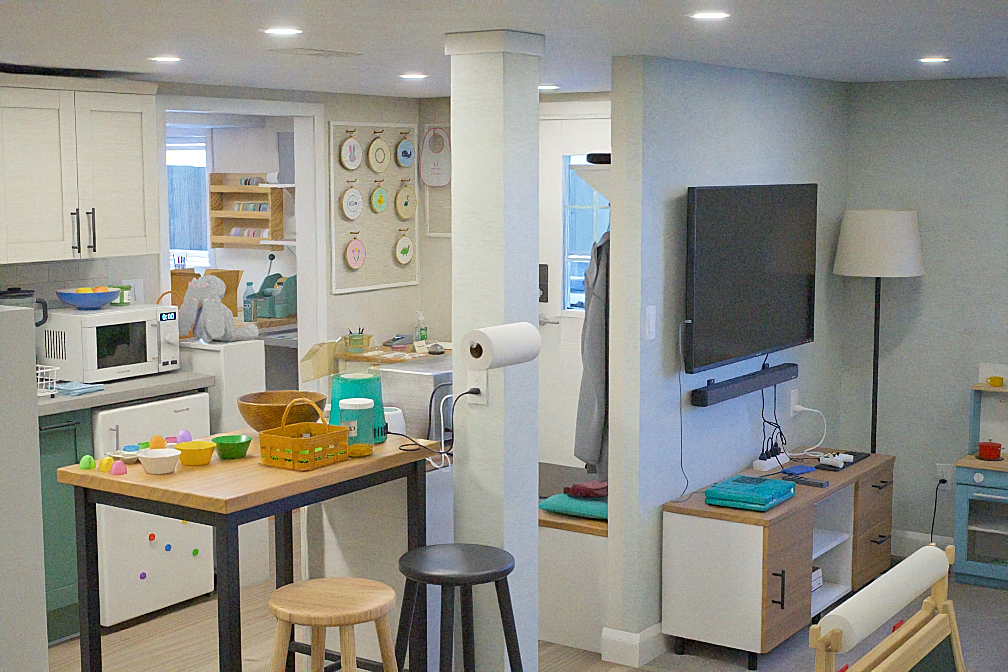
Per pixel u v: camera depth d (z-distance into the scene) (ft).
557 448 23.882
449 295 24.853
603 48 14.489
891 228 19.086
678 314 16.399
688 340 16.171
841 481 17.430
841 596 17.813
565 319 23.546
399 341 24.173
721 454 17.631
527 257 13.058
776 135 18.389
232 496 11.025
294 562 20.364
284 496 11.489
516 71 12.706
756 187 17.300
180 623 17.645
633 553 15.989
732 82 17.189
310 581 11.576
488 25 12.124
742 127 17.511
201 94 20.551
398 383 14.555
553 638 16.889
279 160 25.742
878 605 6.991
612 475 16.043
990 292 19.584
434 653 14.169
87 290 17.845
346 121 23.168
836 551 18.141
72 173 17.409
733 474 17.970
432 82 20.241
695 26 12.236
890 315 20.416
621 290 15.736
